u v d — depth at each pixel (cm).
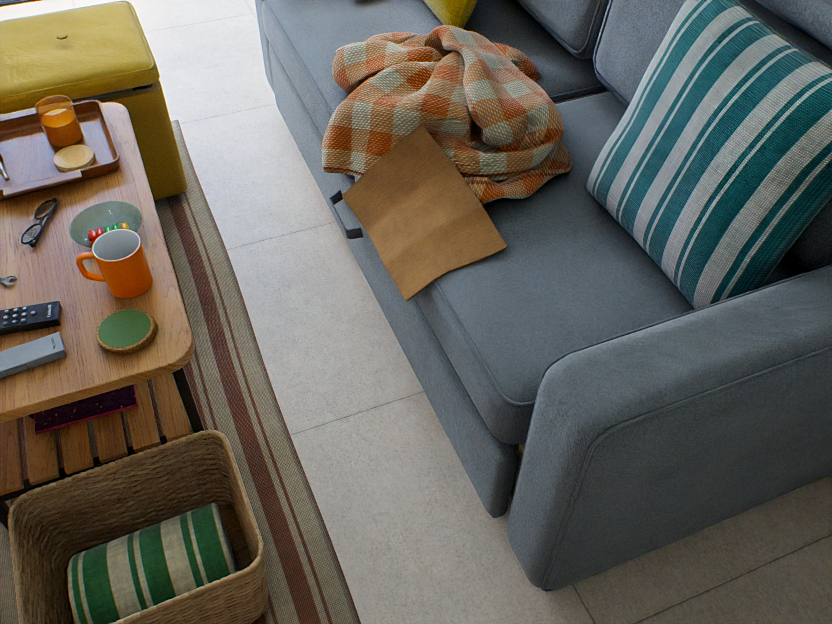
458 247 135.9
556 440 102.6
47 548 131.7
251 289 190.4
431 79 146.4
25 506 125.6
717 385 99.2
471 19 194.1
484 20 193.8
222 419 163.6
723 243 116.1
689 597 140.1
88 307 129.4
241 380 170.6
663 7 140.6
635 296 129.4
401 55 153.6
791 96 106.3
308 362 175.2
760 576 143.0
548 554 120.6
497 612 137.7
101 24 192.9
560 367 100.7
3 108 173.3
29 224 143.1
